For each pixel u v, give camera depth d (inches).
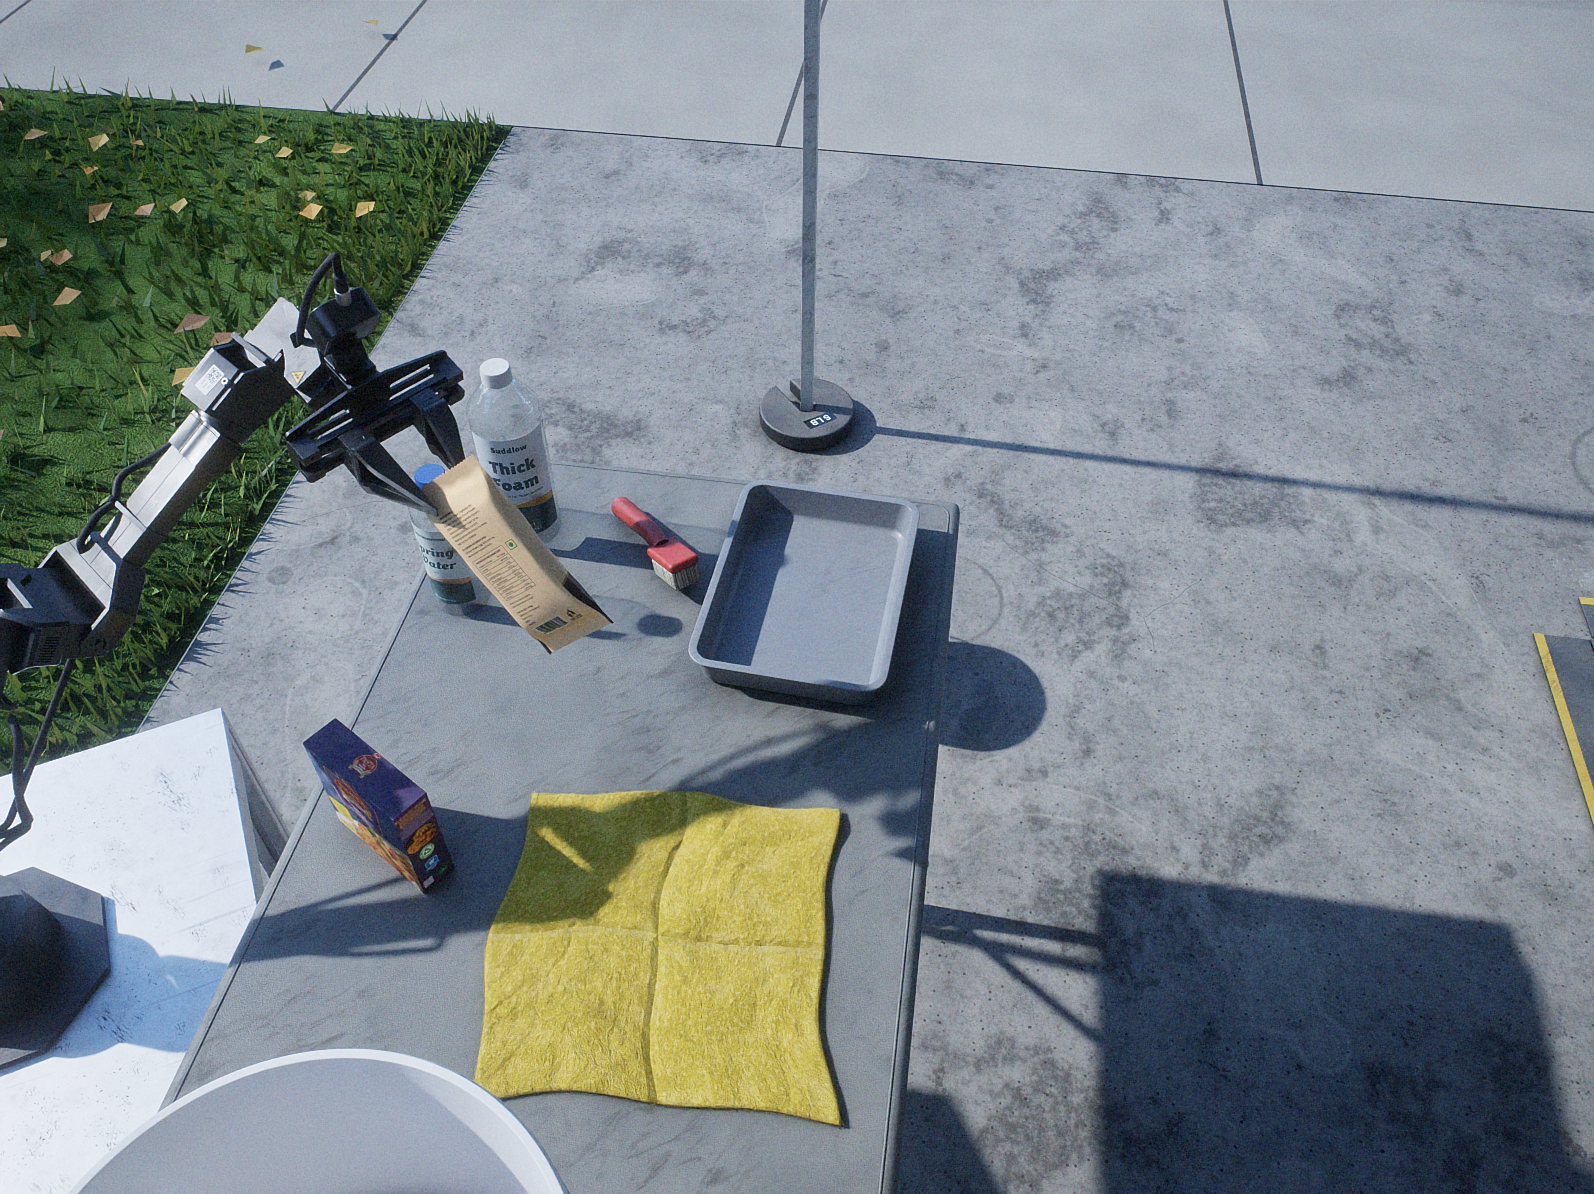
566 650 54.62
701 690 53.15
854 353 116.90
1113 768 85.76
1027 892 79.42
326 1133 30.98
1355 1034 73.20
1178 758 86.31
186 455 40.98
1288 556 99.30
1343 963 76.18
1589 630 94.02
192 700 89.60
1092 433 109.28
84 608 40.53
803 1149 40.54
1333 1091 70.97
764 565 57.89
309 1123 30.40
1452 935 77.42
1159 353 116.96
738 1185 39.80
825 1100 41.36
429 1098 29.34
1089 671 91.46
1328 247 129.03
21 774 40.31
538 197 135.40
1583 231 131.22
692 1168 40.14
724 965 44.57
